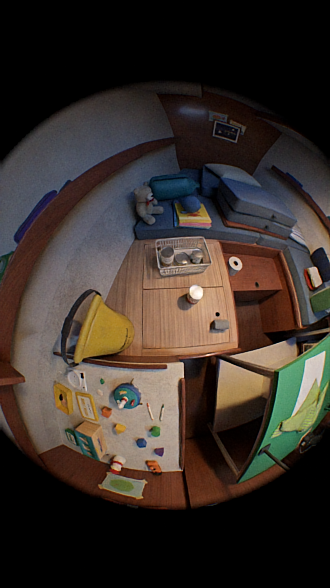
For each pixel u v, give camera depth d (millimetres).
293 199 684
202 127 499
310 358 267
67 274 459
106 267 674
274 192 872
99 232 570
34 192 167
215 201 796
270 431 184
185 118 402
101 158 333
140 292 714
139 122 301
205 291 714
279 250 830
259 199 532
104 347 409
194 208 638
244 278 892
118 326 461
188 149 835
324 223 428
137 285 727
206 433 820
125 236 755
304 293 605
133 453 282
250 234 738
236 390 799
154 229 735
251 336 1151
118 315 489
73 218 395
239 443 515
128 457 266
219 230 737
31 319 305
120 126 250
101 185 445
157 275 744
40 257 307
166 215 763
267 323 1086
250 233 739
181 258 734
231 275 894
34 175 123
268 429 192
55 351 422
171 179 652
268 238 739
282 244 750
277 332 1144
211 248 804
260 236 749
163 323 663
